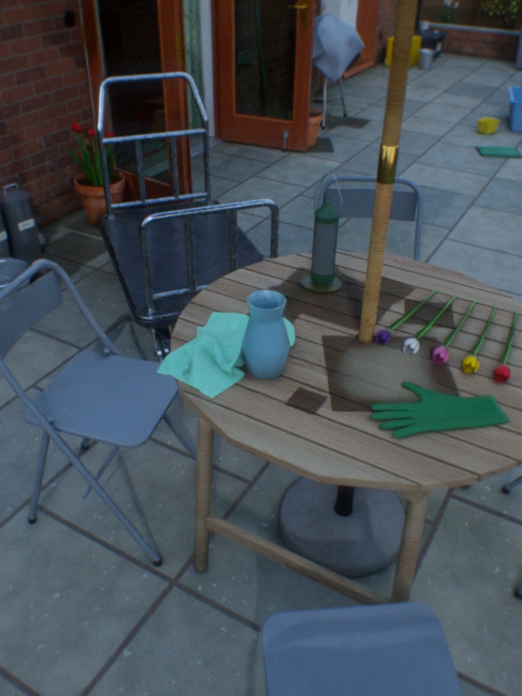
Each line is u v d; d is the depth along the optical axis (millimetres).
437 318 1723
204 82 5152
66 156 3856
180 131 3174
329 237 1756
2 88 3325
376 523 1983
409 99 6441
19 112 3464
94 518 2068
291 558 1662
